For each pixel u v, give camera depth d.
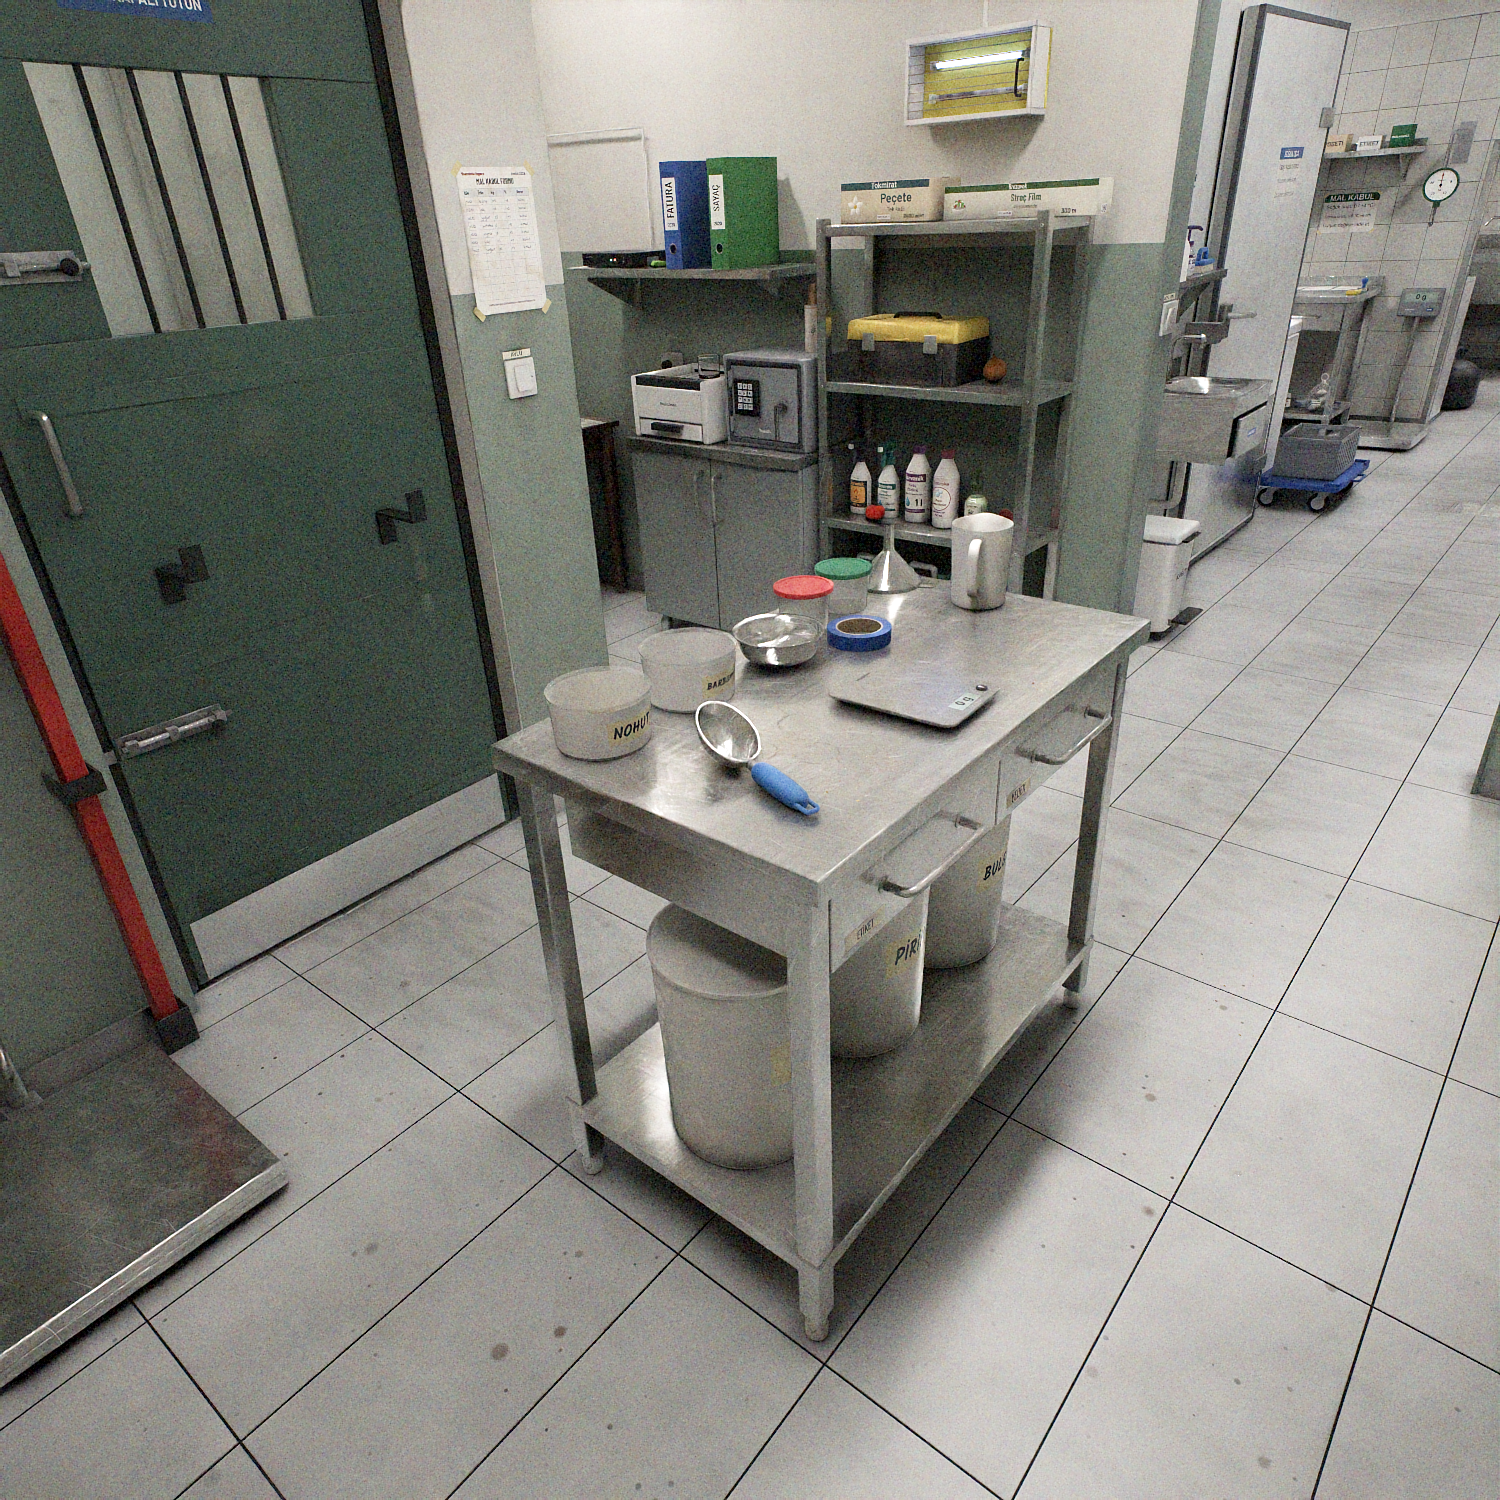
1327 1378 1.569
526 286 2.545
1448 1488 1.442
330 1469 1.515
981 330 3.234
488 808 2.983
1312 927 2.480
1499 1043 2.139
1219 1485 1.449
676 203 3.544
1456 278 6.480
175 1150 1.934
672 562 4.095
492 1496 1.472
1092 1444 1.498
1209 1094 2.045
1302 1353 1.601
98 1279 1.711
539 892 1.647
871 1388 1.575
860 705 1.578
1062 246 3.106
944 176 3.248
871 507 3.543
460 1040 2.263
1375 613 4.190
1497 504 5.403
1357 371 6.901
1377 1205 1.819
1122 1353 1.608
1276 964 2.370
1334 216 6.736
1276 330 4.814
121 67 1.905
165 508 2.124
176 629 2.201
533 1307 1.712
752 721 1.576
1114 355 3.129
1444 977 2.314
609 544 4.879
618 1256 1.785
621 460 4.615
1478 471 5.979
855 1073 1.883
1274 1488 1.444
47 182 1.851
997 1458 1.485
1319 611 4.237
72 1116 2.021
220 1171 1.886
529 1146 2.000
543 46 4.031
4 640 1.862
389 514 2.446
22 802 2.002
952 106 3.132
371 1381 1.621
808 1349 1.630
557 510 2.799
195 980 2.443
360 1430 1.559
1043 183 2.871
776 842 1.276
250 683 2.352
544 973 2.447
